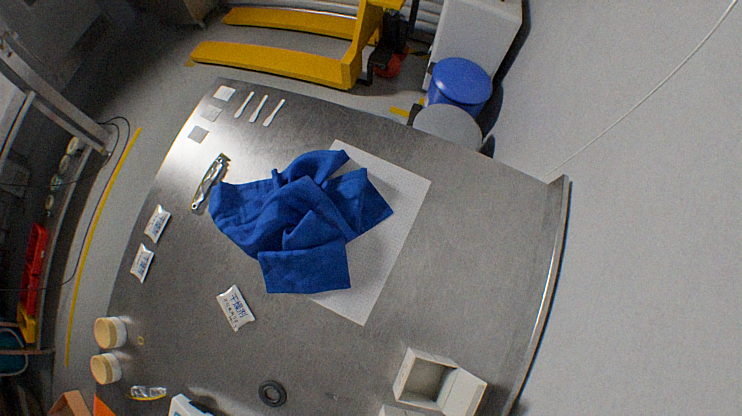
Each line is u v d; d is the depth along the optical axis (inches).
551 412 8.41
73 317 39.73
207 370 13.42
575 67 16.24
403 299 14.70
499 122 37.10
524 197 16.21
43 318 38.40
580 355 8.70
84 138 41.20
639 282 6.92
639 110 8.57
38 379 31.43
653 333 5.19
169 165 17.14
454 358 13.70
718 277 2.92
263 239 14.35
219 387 13.15
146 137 52.16
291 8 58.95
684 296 4.31
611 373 6.37
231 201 16.03
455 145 17.19
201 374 13.33
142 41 64.31
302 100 18.26
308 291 14.51
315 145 17.25
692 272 4.23
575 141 15.17
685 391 2.52
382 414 12.09
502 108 37.32
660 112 6.92
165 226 15.90
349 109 17.97
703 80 3.69
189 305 14.52
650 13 6.25
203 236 15.71
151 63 59.91
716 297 2.78
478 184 16.46
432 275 15.03
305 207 14.76
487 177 16.58
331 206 14.41
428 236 15.62
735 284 2.05
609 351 7.08
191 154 17.32
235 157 17.14
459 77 36.14
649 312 5.81
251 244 14.06
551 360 10.55
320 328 14.30
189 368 13.39
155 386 12.82
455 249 15.40
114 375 11.94
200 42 60.59
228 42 55.21
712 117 3.55
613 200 10.10
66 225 46.34
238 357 13.75
